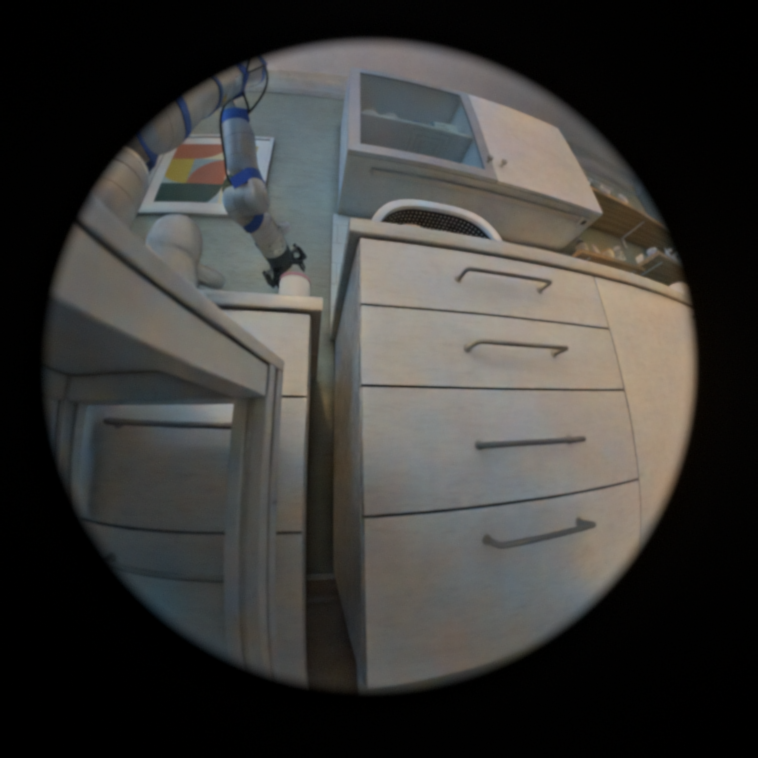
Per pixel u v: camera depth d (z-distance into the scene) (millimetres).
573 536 456
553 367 547
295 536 413
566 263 632
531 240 1379
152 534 371
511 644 382
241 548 267
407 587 386
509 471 467
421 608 380
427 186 1089
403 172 1027
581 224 1216
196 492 402
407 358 489
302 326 510
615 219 1521
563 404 528
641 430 555
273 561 284
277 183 1226
